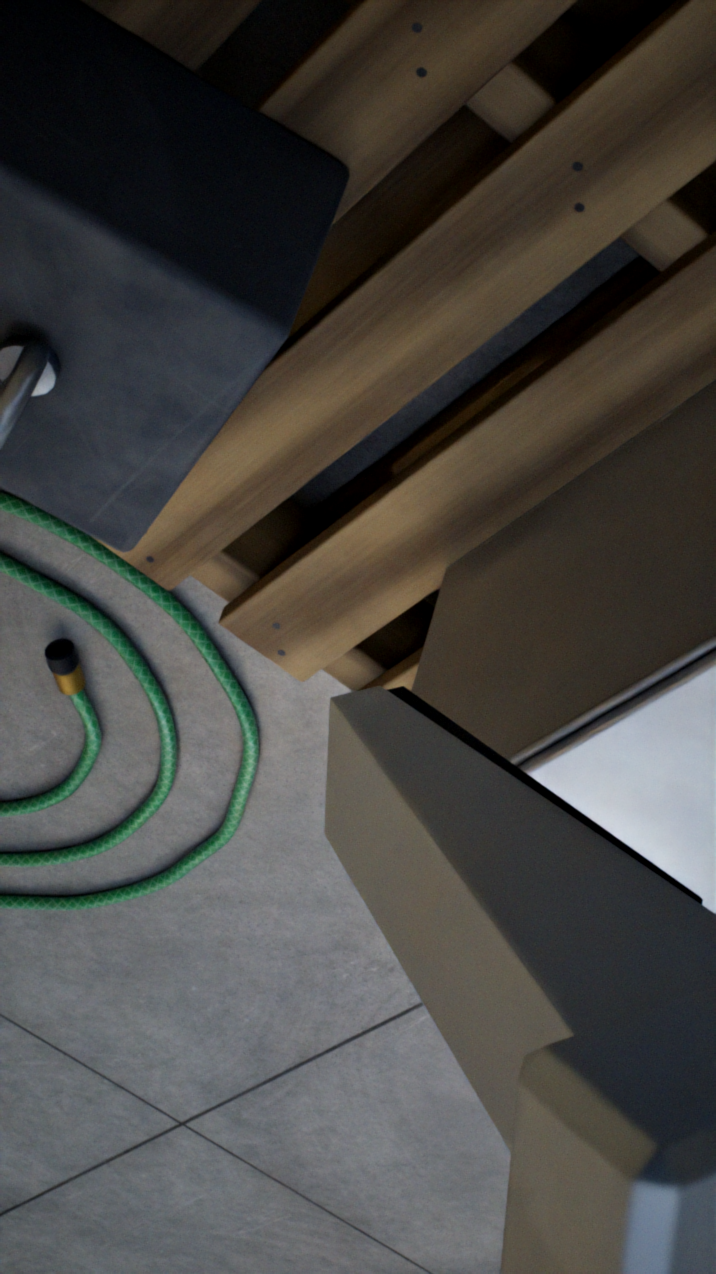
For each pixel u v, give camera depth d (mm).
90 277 1432
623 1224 103
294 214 1498
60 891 2592
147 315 1445
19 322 1475
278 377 1721
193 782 2380
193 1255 3215
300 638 1941
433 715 148
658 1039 110
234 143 1506
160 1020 2755
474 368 1869
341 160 1558
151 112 1481
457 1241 3007
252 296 1436
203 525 1862
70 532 2111
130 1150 3022
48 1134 3040
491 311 1628
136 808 2438
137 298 1436
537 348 1815
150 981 2694
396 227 1751
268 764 2329
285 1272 3190
